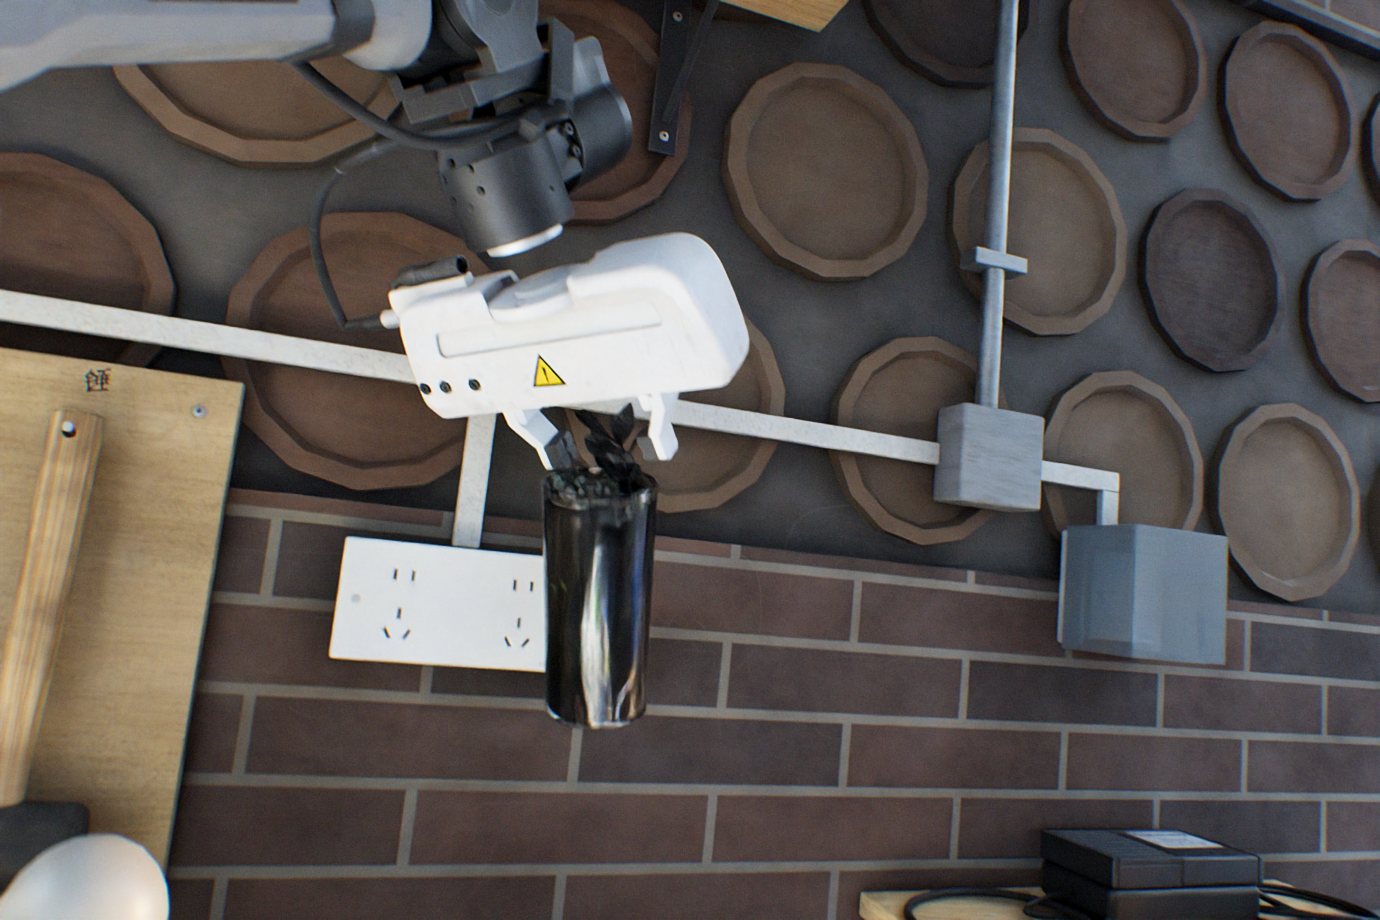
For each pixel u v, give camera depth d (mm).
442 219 754
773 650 799
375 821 677
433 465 720
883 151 897
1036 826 876
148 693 621
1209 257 1047
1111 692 922
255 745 654
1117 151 1018
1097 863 774
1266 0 1099
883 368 875
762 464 814
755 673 791
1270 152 1099
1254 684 990
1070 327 955
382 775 681
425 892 684
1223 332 1044
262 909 646
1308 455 1070
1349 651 1045
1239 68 1094
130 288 667
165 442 638
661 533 795
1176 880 779
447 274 514
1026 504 851
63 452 582
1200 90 1052
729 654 785
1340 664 1038
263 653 661
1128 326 1000
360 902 668
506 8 428
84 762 605
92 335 656
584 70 496
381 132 408
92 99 673
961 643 866
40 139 659
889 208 894
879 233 887
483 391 534
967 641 868
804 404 854
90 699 609
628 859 739
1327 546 1068
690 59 753
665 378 487
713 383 479
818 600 818
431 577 674
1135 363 998
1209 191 1045
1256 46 1108
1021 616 892
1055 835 824
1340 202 1141
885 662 836
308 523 680
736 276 842
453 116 748
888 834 821
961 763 854
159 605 628
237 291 682
